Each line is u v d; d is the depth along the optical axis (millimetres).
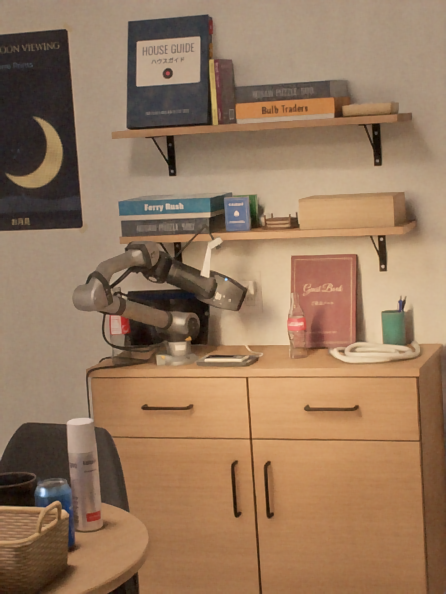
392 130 3868
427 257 3889
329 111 3716
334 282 3943
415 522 3637
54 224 4221
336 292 3938
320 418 3676
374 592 3699
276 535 3761
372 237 3795
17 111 4205
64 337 4267
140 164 4110
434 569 3753
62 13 4117
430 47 3804
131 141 4108
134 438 3850
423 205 3872
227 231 3892
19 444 2960
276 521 3756
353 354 3707
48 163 4198
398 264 3917
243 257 4054
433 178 3853
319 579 3742
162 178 4095
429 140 3841
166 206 3893
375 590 3698
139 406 3830
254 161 4002
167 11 4017
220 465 3782
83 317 4237
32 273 4269
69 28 4115
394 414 3613
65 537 2409
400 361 3675
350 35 3866
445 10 3778
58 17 4122
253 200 3945
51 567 2362
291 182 3978
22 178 4232
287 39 3922
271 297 4045
